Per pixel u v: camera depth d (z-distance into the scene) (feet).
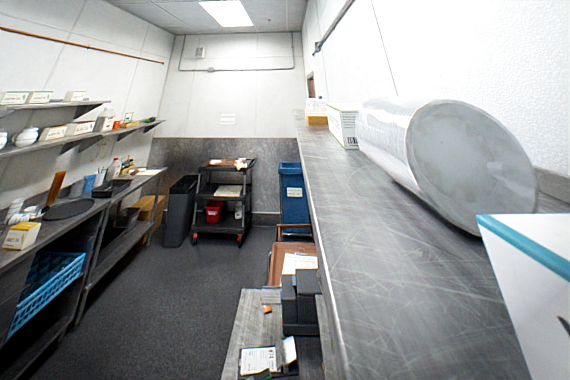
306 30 10.551
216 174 10.708
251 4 9.675
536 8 0.871
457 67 1.290
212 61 13.526
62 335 5.199
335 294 0.438
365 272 0.490
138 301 6.257
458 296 0.431
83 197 6.939
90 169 8.014
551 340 0.275
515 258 0.314
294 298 3.112
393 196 0.837
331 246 0.573
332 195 0.850
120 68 9.679
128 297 6.382
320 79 6.788
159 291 6.563
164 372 4.667
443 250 0.554
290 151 10.950
